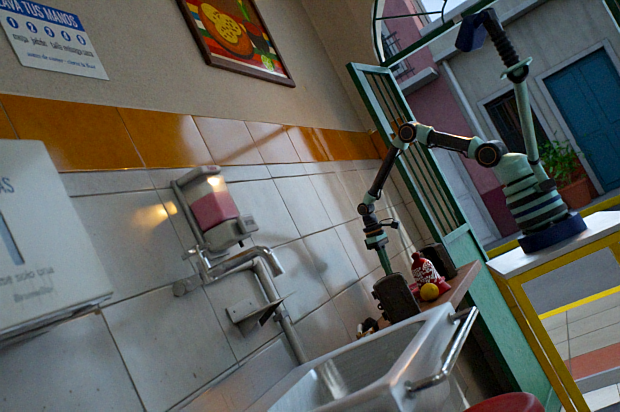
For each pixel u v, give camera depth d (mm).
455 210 3150
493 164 1845
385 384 899
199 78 1850
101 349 1041
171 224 1368
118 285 1141
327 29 3336
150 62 1643
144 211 1307
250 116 2048
